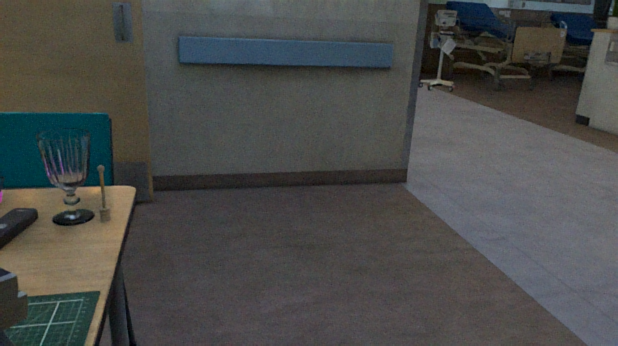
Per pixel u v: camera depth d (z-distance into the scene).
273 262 2.258
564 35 7.542
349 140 3.218
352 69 3.057
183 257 2.261
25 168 1.332
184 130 2.944
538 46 7.462
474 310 1.968
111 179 1.386
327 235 2.555
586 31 9.176
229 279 2.100
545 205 3.123
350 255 2.359
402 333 1.804
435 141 4.557
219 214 2.741
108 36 2.497
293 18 2.868
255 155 3.102
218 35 2.803
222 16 2.773
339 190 3.199
